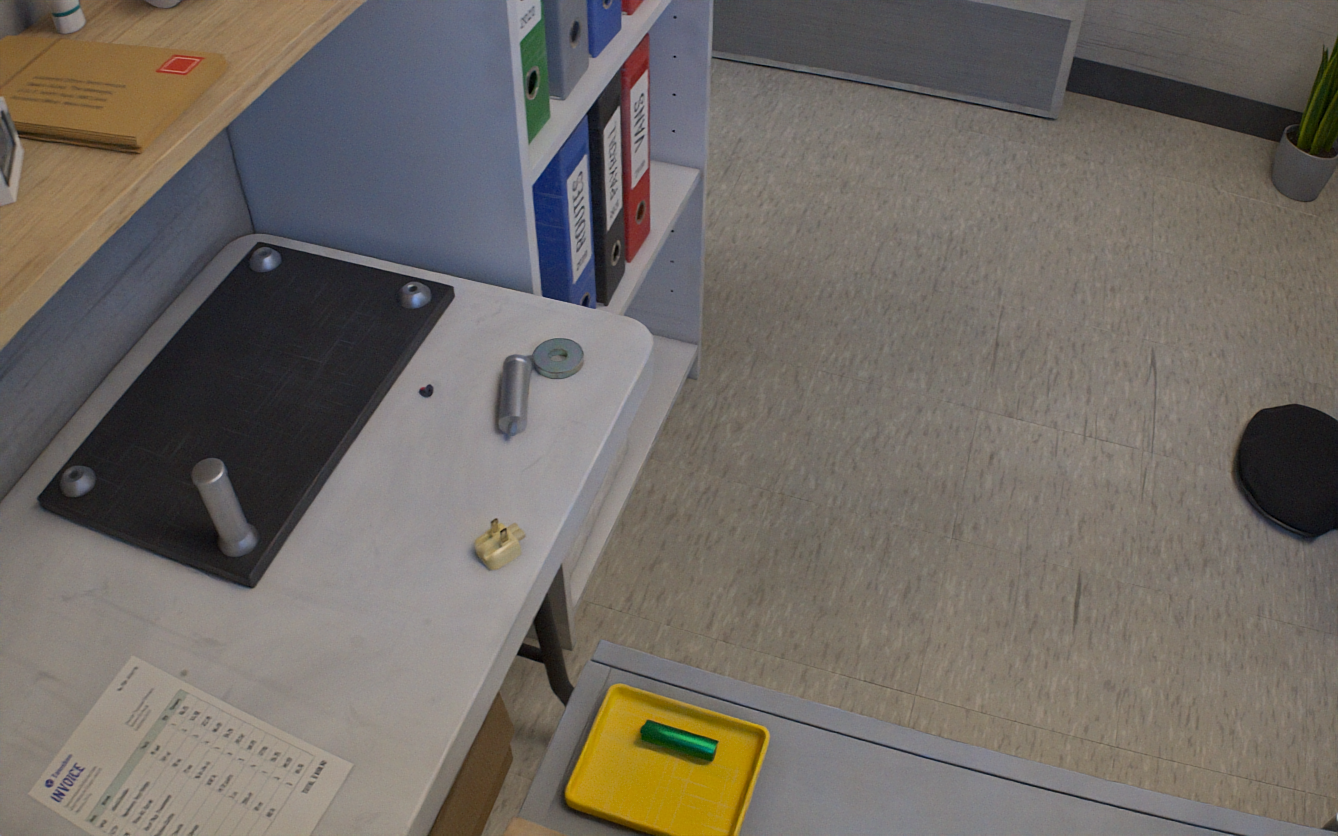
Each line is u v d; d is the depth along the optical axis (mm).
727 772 714
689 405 2042
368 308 1113
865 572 1796
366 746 809
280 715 824
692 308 1963
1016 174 2552
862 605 1753
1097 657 1684
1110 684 1651
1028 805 698
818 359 2126
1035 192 2506
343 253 1197
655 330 2030
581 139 1279
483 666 859
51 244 647
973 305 2236
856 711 1626
